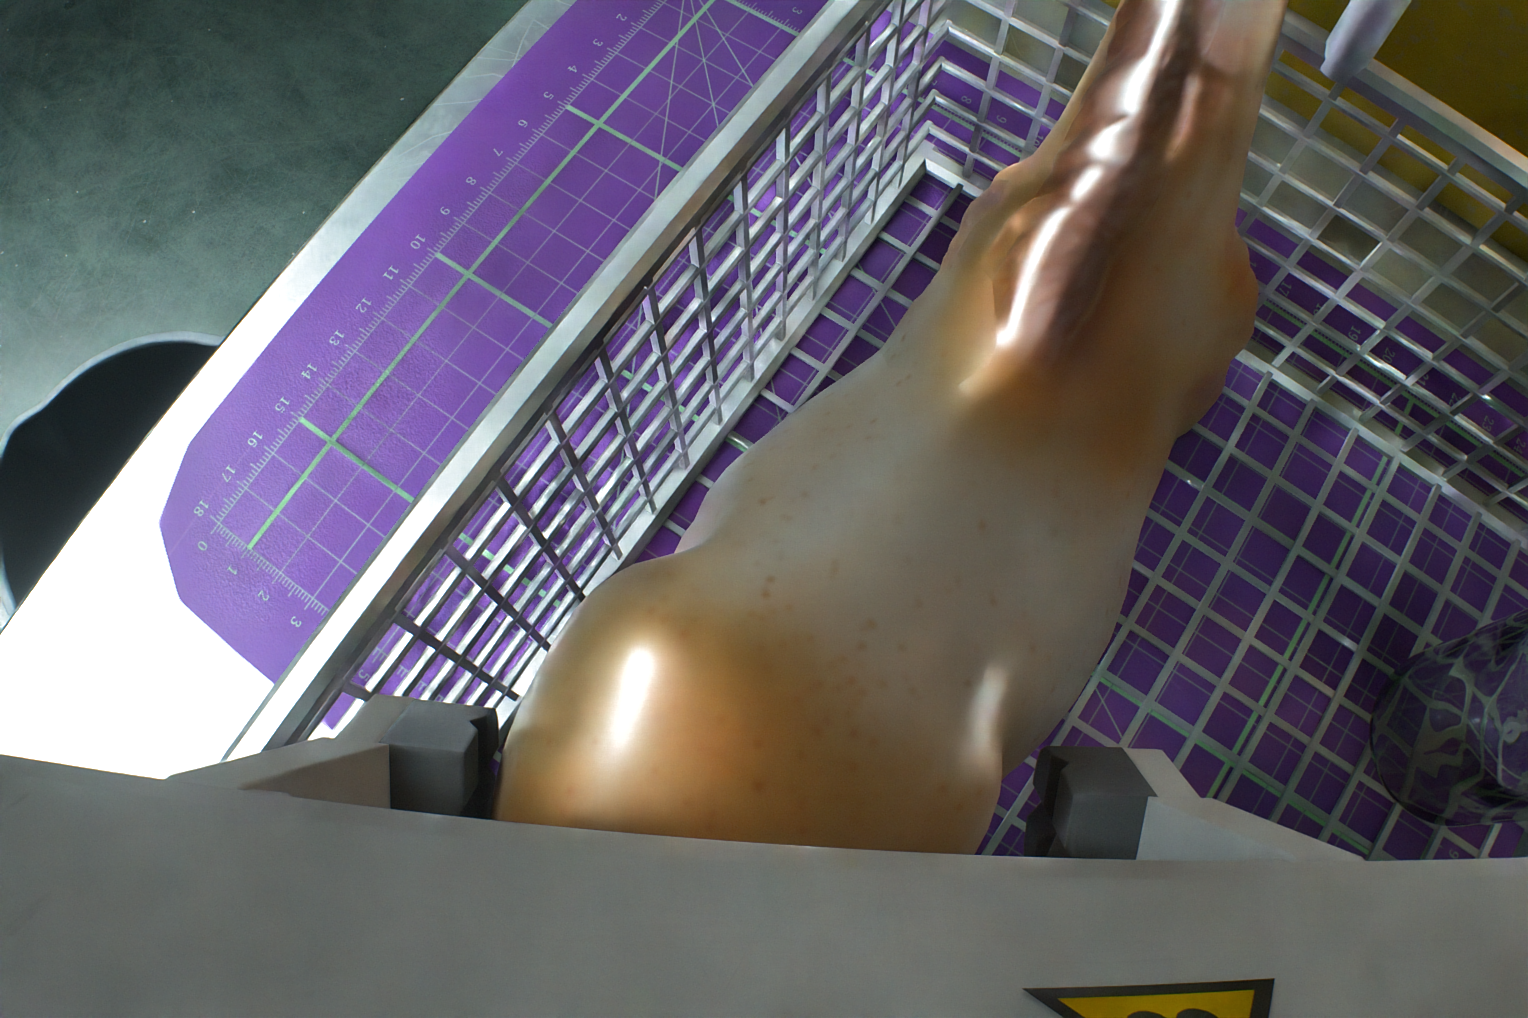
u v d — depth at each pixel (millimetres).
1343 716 238
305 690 144
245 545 251
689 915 77
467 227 273
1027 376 125
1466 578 247
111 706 243
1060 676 127
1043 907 80
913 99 238
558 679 121
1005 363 126
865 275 268
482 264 270
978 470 124
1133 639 244
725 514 129
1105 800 123
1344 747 236
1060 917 79
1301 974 72
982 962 73
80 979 61
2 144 1289
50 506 942
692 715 112
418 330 265
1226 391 259
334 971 66
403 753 122
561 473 189
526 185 276
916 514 122
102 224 1249
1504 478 254
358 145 1271
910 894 81
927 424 127
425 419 259
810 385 258
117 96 1304
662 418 218
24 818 78
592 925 74
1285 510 252
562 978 68
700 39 289
